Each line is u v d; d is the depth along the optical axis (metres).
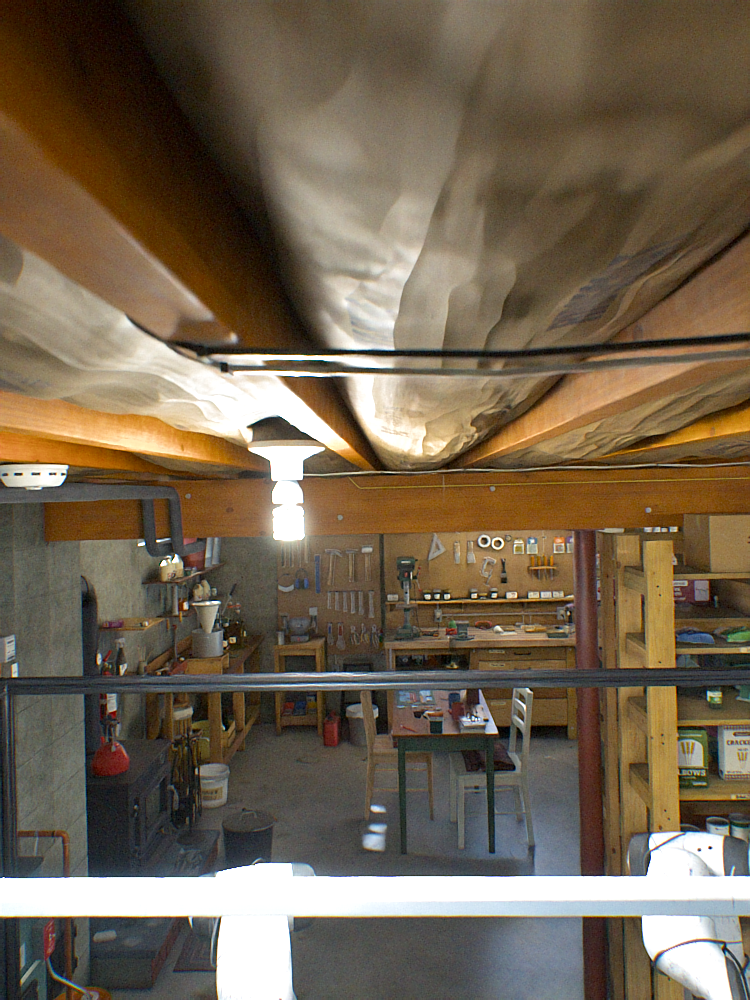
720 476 3.033
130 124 0.224
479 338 0.518
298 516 1.137
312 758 6.424
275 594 7.466
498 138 0.216
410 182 0.256
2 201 0.196
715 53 0.160
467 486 3.062
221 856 4.708
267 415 0.995
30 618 2.985
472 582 7.385
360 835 4.951
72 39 0.185
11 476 1.508
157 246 0.247
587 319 0.500
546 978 3.456
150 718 5.816
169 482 3.098
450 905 0.639
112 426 1.027
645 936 1.230
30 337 0.399
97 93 0.200
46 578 3.127
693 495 3.036
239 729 6.616
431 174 0.249
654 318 0.568
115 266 0.253
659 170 0.245
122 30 0.220
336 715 6.931
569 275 0.360
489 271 0.343
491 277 0.351
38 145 0.167
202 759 5.879
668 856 1.289
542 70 0.167
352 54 0.180
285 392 0.569
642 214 0.290
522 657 6.750
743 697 2.895
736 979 1.139
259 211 0.340
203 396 0.730
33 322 0.381
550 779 5.830
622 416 1.062
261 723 7.452
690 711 2.772
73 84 0.185
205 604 6.016
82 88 0.190
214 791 5.452
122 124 0.218
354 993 3.385
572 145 0.229
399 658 7.188
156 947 3.479
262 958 1.107
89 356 0.453
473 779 4.751
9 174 0.180
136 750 4.233
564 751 6.445
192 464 1.936
